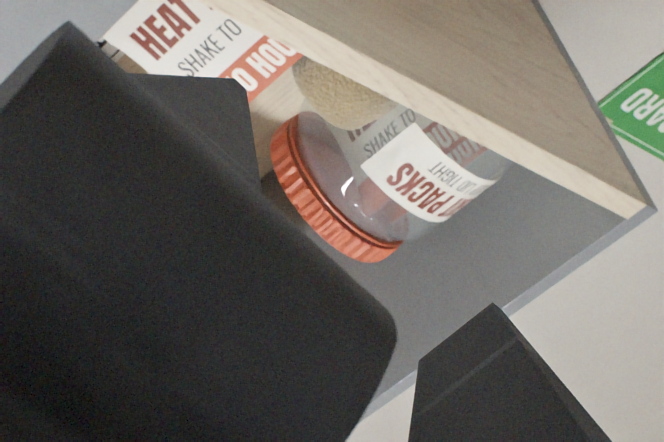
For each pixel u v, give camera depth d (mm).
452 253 1101
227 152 98
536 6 1114
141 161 55
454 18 926
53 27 638
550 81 1009
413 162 962
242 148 104
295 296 57
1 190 51
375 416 1778
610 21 1261
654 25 1289
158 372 53
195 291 54
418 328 1104
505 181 1086
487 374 134
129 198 54
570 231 1037
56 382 52
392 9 841
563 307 1702
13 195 51
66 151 52
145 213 54
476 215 1095
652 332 1850
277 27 719
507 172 1087
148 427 54
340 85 857
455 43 894
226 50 864
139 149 55
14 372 52
